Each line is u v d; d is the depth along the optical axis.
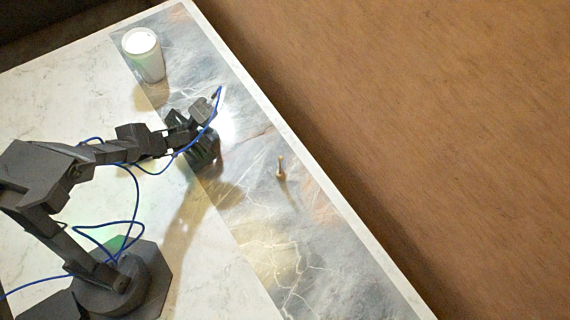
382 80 0.661
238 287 0.853
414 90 0.602
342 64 0.746
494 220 0.597
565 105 0.407
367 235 0.903
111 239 0.888
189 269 0.869
